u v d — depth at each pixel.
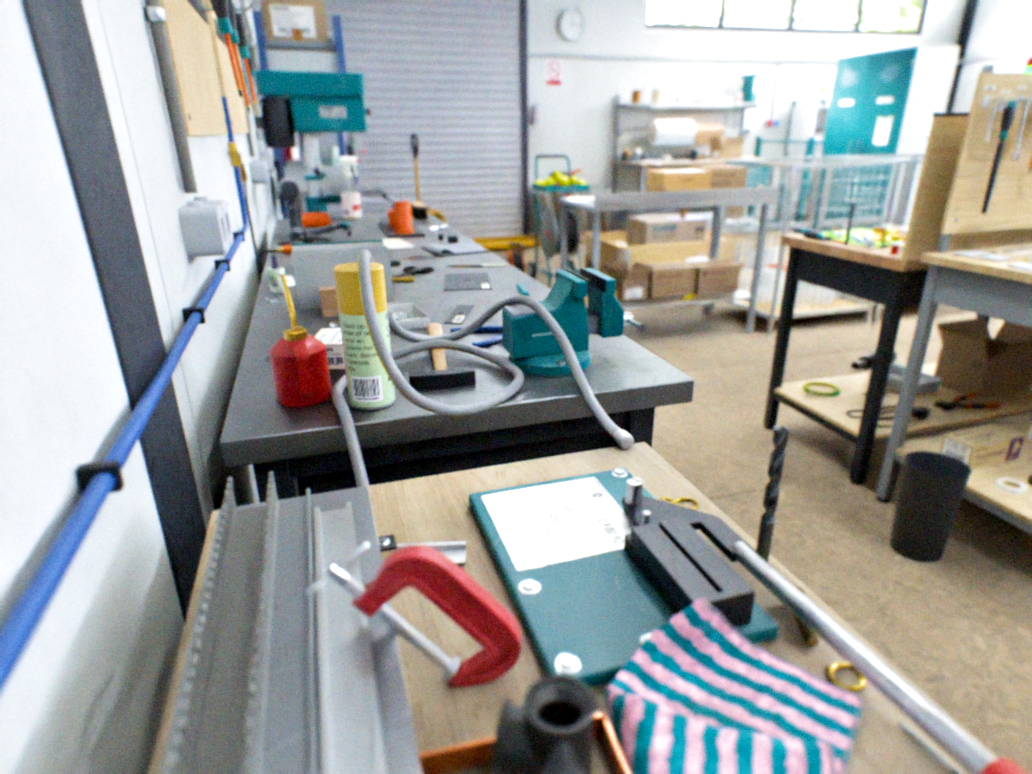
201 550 0.854
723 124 8.117
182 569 0.750
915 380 2.157
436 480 0.798
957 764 0.444
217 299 1.271
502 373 1.063
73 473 0.493
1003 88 1.876
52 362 0.481
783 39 8.007
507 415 0.951
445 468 1.038
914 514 1.975
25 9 0.520
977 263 1.880
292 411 0.923
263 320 1.368
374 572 0.554
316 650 0.472
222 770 0.384
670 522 0.625
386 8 6.547
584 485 0.757
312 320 1.367
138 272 0.724
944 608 1.825
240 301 1.626
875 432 2.376
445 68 6.905
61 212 0.537
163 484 0.714
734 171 4.001
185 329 0.858
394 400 0.948
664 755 0.418
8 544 0.389
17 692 0.381
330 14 6.422
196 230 1.020
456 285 1.662
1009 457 2.156
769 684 0.494
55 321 0.496
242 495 1.271
